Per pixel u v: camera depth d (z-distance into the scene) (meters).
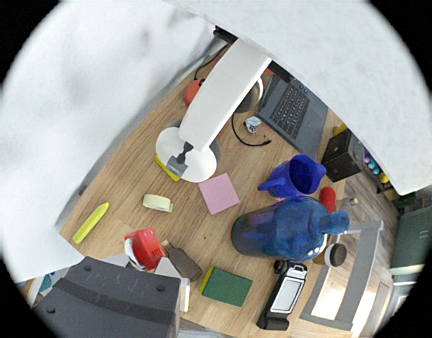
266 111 0.601
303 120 0.649
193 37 0.445
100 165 0.456
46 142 0.211
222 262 0.443
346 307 0.438
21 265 0.232
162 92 0.547
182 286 0.138
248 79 0.136
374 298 1.482
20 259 0.226
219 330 0.384
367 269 0.464
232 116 0.569
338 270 1.415
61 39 0.129
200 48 0.552
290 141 0.599
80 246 0.353
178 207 0.452
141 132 0.476
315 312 1.231
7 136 0.128
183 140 0.192
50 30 0.106
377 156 0.057
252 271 0.457
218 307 0.404
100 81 0.256
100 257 0.362
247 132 0.571
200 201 0.472
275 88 0.653
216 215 0.473
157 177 0.457
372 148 0.057
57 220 0.354
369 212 1.767
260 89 0.271
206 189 0.475
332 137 0.674
